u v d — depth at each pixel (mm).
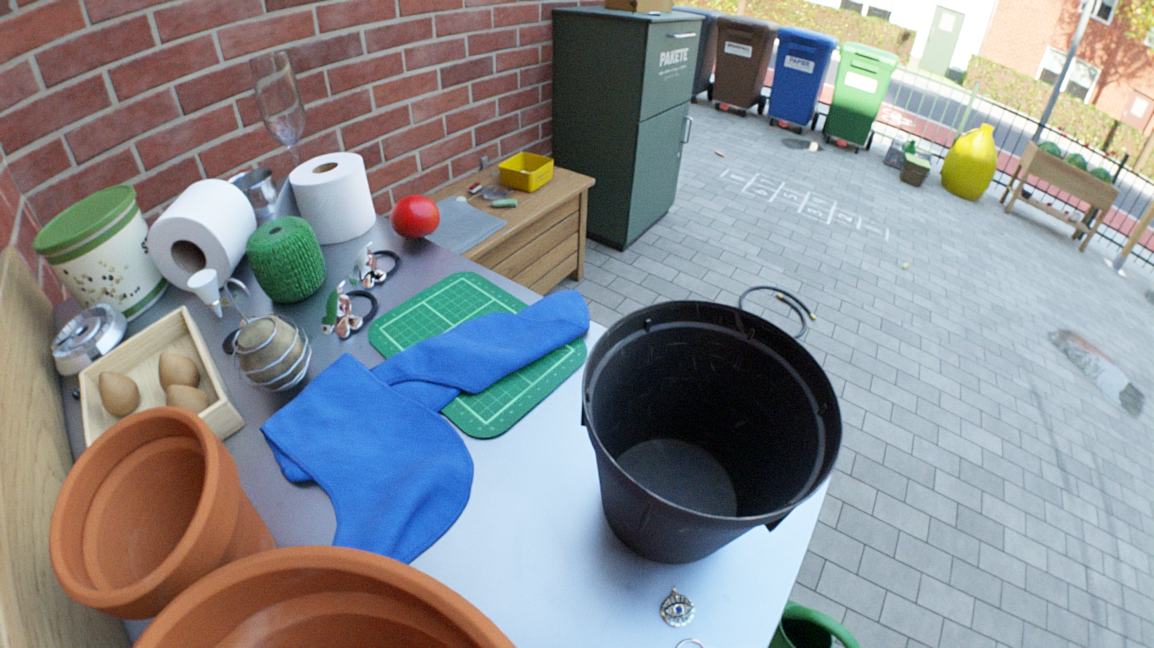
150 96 634
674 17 1440
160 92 648
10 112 408
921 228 2430
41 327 319
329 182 447
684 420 303
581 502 281
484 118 1498
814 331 1671
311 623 130
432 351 353
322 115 1003
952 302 1863
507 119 1596
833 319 1730
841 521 1086
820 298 1831
